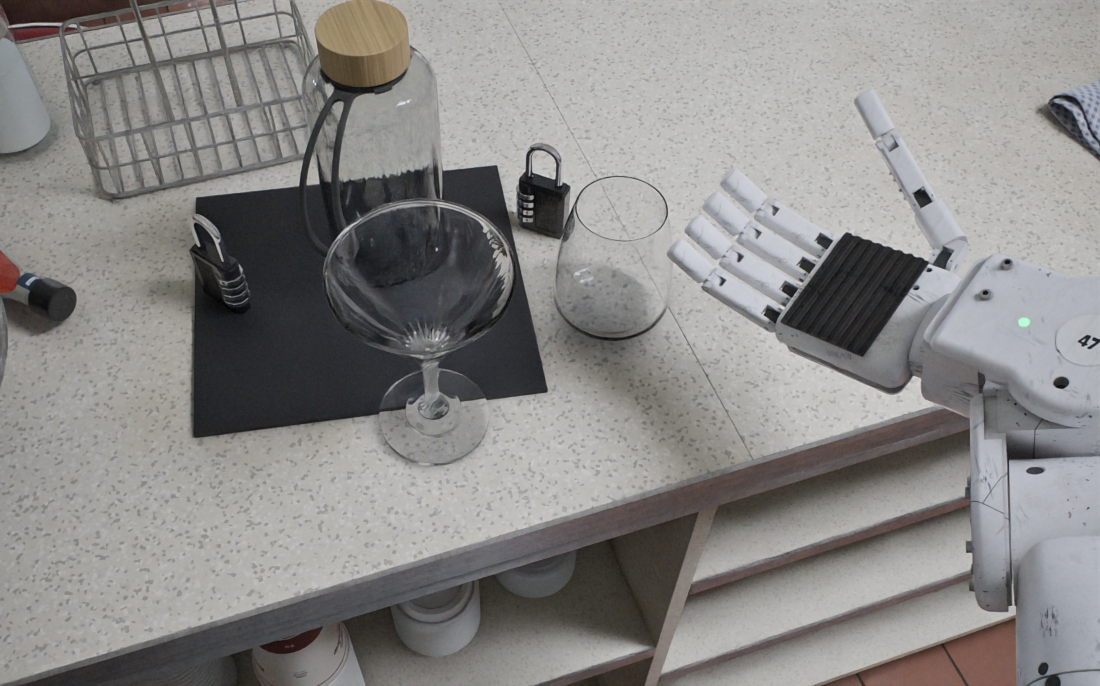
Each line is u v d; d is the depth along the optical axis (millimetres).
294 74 963
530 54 982
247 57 967
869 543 1269
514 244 838
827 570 1249
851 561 1255
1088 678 443
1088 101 915
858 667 1456
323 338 782
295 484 716
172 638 652
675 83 960
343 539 692
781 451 734
